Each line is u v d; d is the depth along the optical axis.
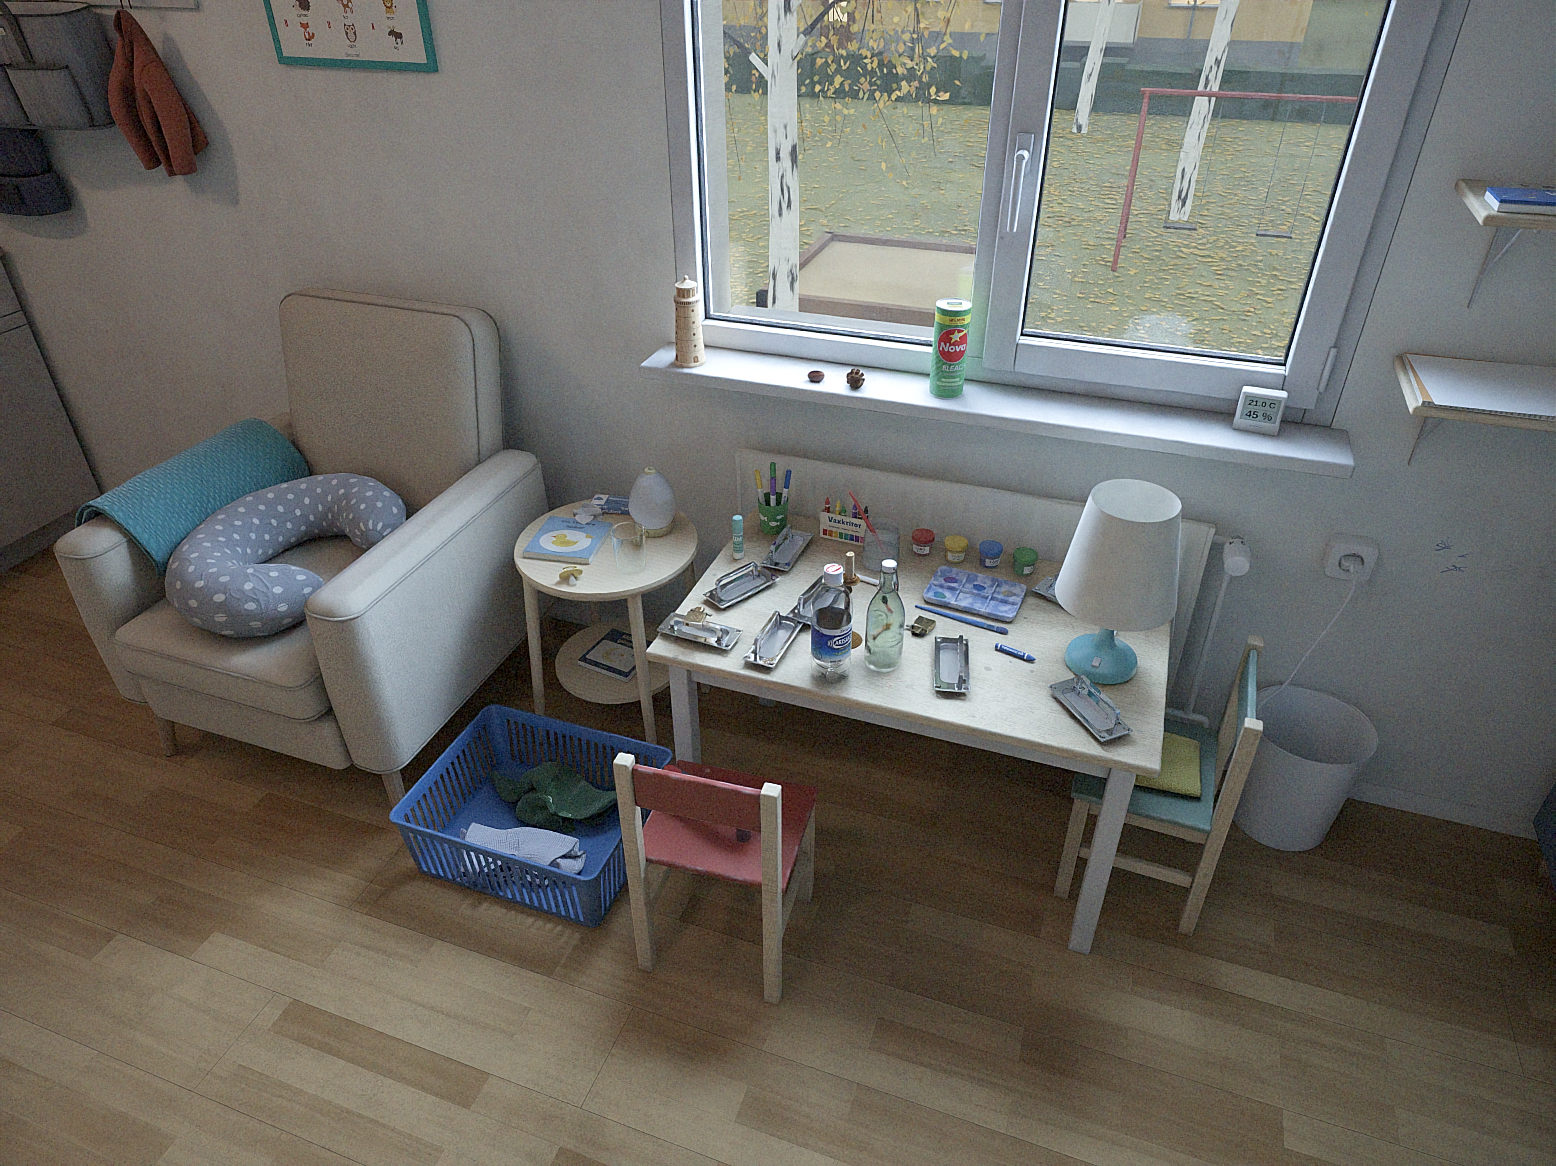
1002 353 1.992
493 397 2.334
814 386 2.051
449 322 2.230
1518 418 1.559
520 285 2.321
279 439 2.435
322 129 2.286
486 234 2.281
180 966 1.937
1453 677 2.042
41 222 2.743
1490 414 1.570
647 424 2.401
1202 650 2.147
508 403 2.513
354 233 2.405
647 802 1.666
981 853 2.143
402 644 2.011
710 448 2.375
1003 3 1.701
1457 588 1.947
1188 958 1.930
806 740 2.431
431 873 2.093
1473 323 1.708
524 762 2.343
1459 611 1.969
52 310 2.911
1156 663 1.836
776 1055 1.778
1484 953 1.934
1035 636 1.905
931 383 2.000
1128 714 1.724
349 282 2.487
